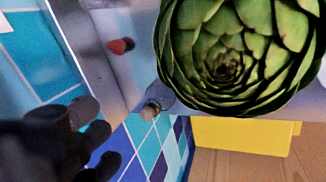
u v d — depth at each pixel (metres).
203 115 0.260
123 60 0.260
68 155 0.069
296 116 0.207
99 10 0.229
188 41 0.076
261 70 0.073
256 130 0.559
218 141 0.649
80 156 0.075
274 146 0.566
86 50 0.230
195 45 0.077
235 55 0.069
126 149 0.342
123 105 0.305
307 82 0.091
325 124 0.784
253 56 0.070
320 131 0.754
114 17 0.226
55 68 0.208
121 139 0.327
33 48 0.185
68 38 0.205
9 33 0.166
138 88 0.280
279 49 0.068
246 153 0.734
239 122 0.566
